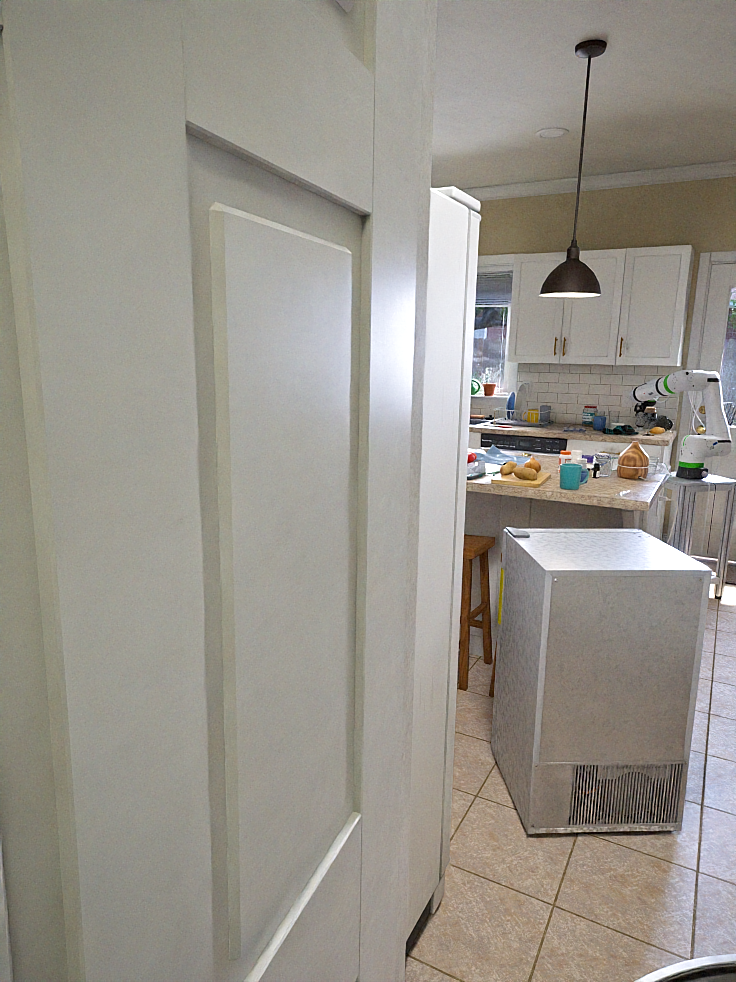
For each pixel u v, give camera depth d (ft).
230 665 1.377
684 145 13.474
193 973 1.332
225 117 1.169
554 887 6.254
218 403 1.265
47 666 0.953
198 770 1.277
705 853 6.727
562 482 8.990
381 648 2.175
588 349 15.658
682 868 6.525
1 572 0.873
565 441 15.235
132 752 1.098
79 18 0.874
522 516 10.154
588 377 16.734
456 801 7.390
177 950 1.273
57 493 0.906
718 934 5.814
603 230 16.038
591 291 9.456
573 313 15.676
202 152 1.166
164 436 1.095
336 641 1.854
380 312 1.899
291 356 1.475
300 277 1.479
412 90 1.965
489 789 7.601
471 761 8.105
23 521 0.897
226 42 1.154
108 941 1.092
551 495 8.901
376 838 2.309
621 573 6.334
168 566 1.136
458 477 5.189
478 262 17.489
